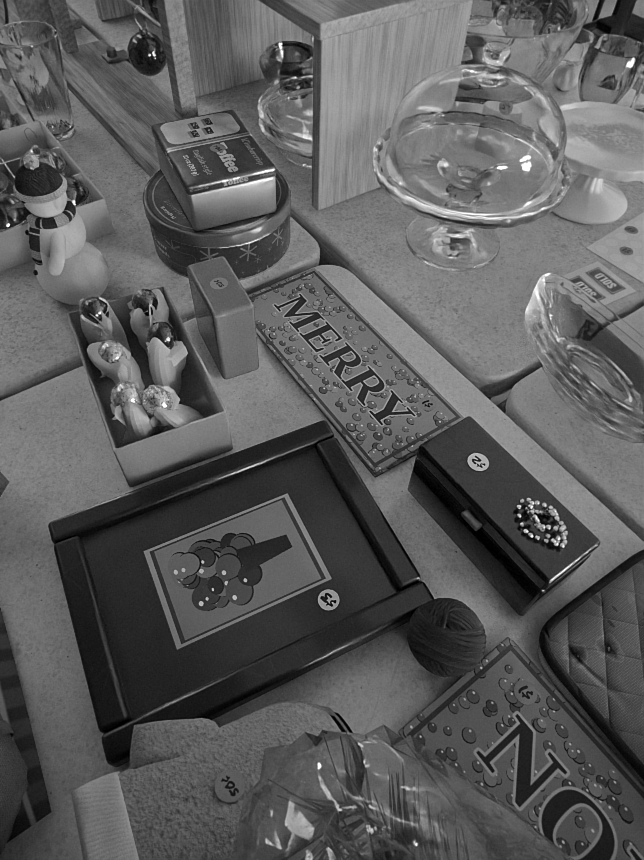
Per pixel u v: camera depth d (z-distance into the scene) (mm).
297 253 823
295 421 654
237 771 379
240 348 654
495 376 705
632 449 646
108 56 1094
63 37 1090
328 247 850
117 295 762
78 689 487
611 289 797
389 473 619
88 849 339
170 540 554
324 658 489
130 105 1007
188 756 385
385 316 755
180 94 786
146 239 831
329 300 758
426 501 582
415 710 486
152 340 594
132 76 1068
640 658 499
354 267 818
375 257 823
